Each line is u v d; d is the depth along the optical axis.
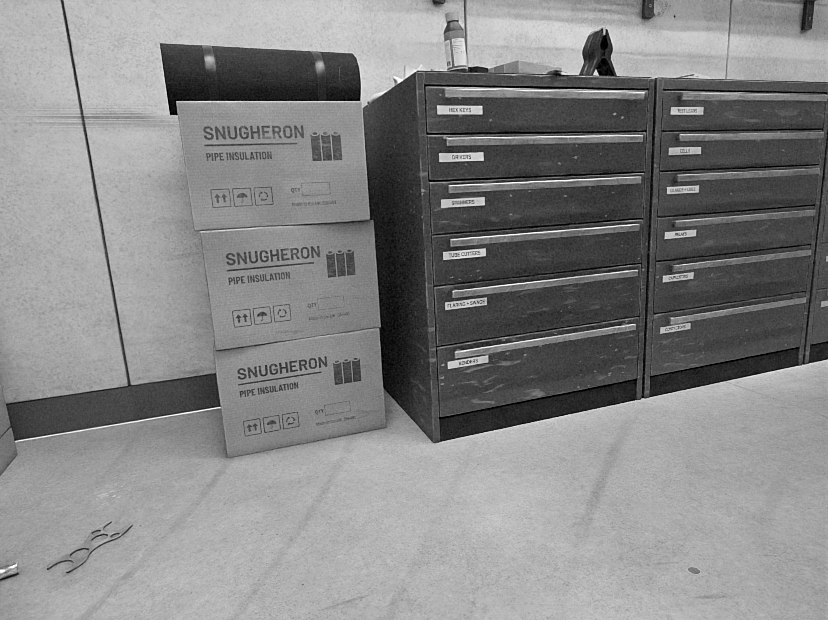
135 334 1.667
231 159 1.302
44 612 0.911
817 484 1.169
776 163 1.689
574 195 1.459
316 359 1.461
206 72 1.344
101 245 1.591
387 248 1.642
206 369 1.759
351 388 1.511
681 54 2.161
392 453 1.412
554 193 1.437
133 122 1.562
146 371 1.698
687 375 1.732
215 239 1.312
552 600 0.879
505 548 1.013
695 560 0.954
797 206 1.838
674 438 1.414
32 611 0.914
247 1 1.604
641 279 1.592
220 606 0.903
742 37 2.250
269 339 1.405
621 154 1.486
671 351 1.684
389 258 1.635
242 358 1.394
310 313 1.433
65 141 1.514
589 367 1.586
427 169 1.305
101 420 1.683
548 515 1.108
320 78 1.451
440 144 1.304
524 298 1.466
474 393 1.467
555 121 1.399
